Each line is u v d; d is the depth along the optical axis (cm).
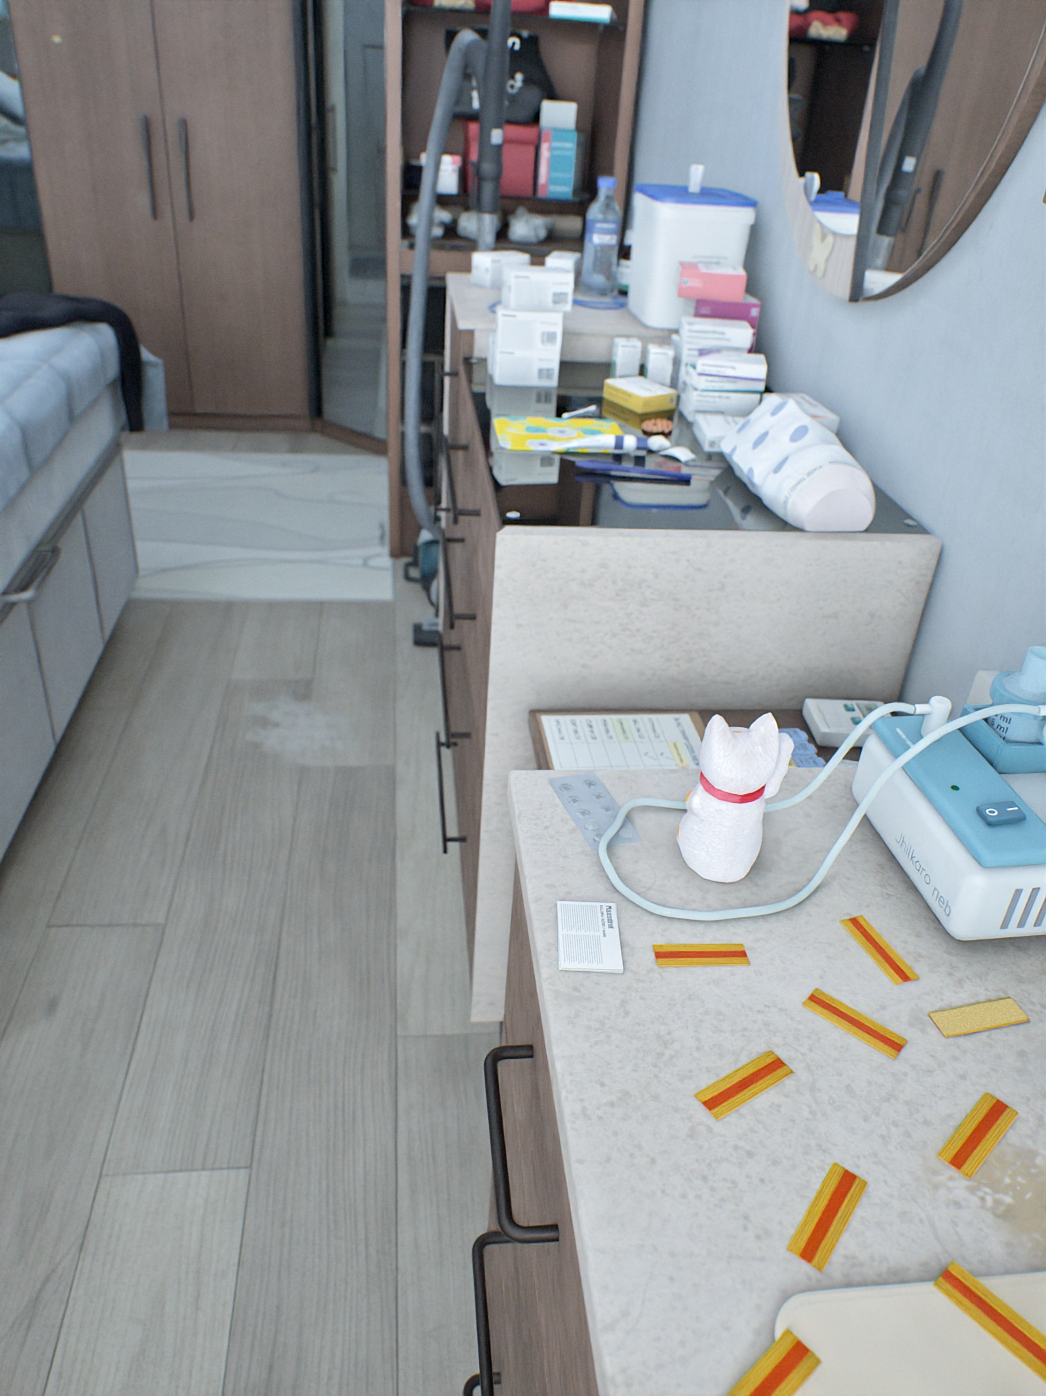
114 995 164.0
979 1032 63.7
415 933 179.8
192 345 382.3
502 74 184.4
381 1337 123.1
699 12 211.1
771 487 119.2
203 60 337.5
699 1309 48.3
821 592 117.5
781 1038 62.3
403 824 204.9
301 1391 117.6
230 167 354.0
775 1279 49.7
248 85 342.4
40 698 192.5
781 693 124.0
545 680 119.5
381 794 212.7
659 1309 48.2
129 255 364.6
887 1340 47.2
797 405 125.7
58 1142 141.8
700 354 148.4
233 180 356.1
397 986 169.4
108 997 163.6
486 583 126.2
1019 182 103.4
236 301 376.1
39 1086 149.1
